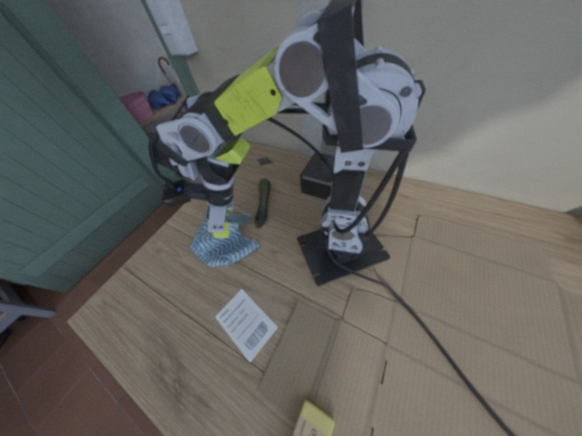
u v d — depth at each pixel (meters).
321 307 0.387
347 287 0.404
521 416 0.271
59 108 1.087
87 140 1.233
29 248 1.163
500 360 0.307
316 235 0.472
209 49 0.566
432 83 0.390
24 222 1.111
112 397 1.015
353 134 0.177
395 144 0.182
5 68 0.901
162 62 1.884
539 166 0.408
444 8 0.314
